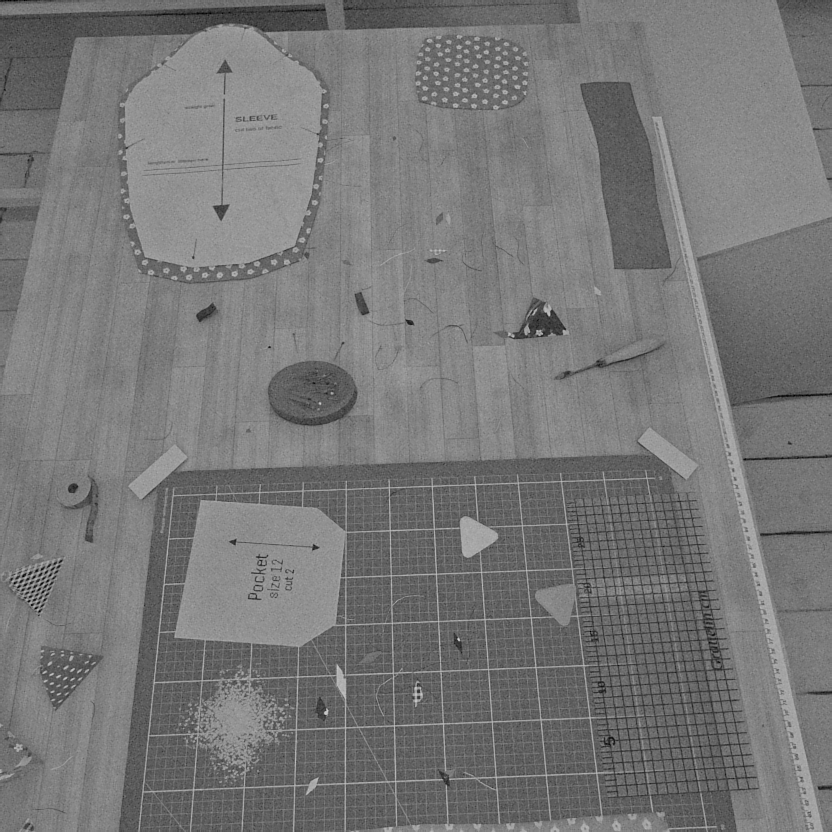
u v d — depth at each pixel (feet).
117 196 2.932
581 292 2.744
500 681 2.183
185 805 2.054
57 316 2.708
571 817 2.040
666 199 2.918
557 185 2.948
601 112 3.101
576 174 2.970
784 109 3.569
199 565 2.321
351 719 2.143
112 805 2.064
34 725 2.148
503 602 2.276
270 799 2.060
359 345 2.656
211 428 2.526
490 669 2.197
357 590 2.292
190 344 2.659
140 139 3.036
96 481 2.450
